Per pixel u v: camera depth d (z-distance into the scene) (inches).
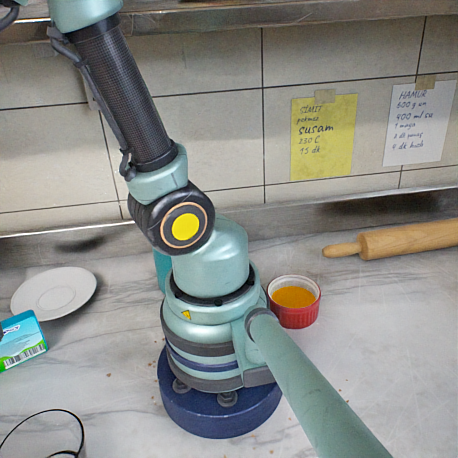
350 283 30.84
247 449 20.61
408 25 29.98
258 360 16.78
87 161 31.67
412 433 20.91
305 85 31.09
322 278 31.48
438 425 21.21
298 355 10.62
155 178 15.23
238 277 18.74
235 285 18.78
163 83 29.65
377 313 28.10
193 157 32.67
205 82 30.01
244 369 16.72
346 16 18.66
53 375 24.99
